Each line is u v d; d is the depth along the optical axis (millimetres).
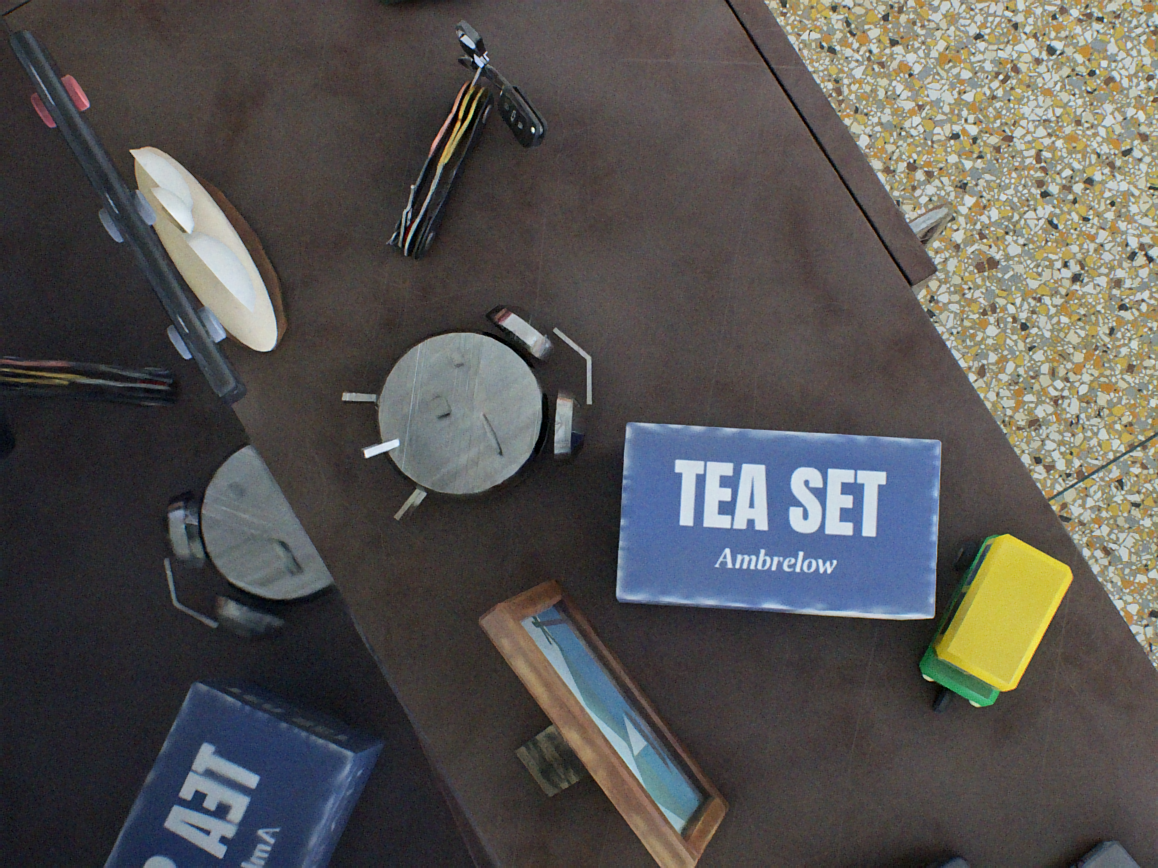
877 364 938
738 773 912
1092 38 1700
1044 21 1703
